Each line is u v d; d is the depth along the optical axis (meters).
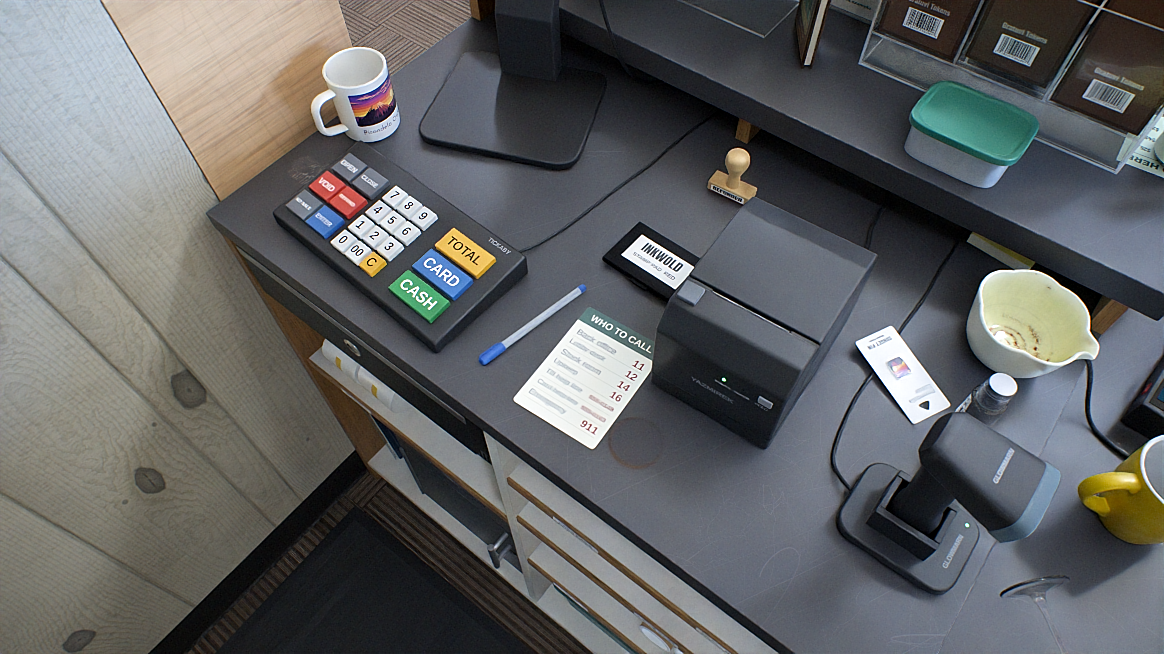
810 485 0.788
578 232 0.975
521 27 1.049
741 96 0.960
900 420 0.825
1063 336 0.833
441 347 0.878
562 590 1.247
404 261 0.921
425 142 1.068
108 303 0.991
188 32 0.896
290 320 1.221
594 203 0.996
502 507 1.157
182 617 1.485
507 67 1.112
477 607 1.583
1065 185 0.863
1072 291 0.909
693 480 0.793
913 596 0.727
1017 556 0.795
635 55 1.028
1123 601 0.769
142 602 1.364
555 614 1.478
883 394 0.842
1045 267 0.929
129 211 0.946
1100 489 0.737
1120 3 0.761
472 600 1.593
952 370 0.856
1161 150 0.864
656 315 0.904
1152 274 0.795
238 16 0.935
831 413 0.831
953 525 0.746
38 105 0.800
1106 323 0.863
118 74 0.849
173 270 1.045
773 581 0.737
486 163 1.043
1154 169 0.872
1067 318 0.831
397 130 1.082
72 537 1.156
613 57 1.156
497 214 0.994
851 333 0.885
